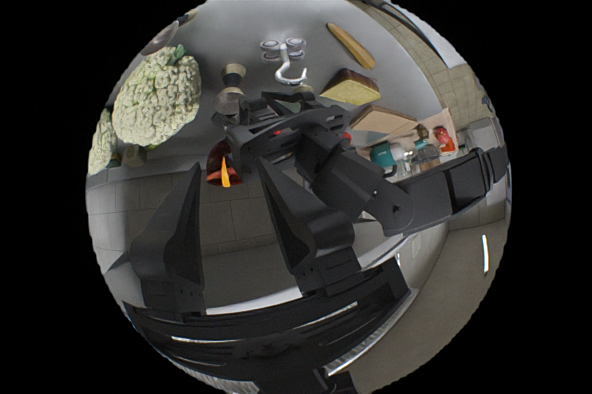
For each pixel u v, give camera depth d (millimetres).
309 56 209
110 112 89
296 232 71
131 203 348
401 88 292
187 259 71
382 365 504
